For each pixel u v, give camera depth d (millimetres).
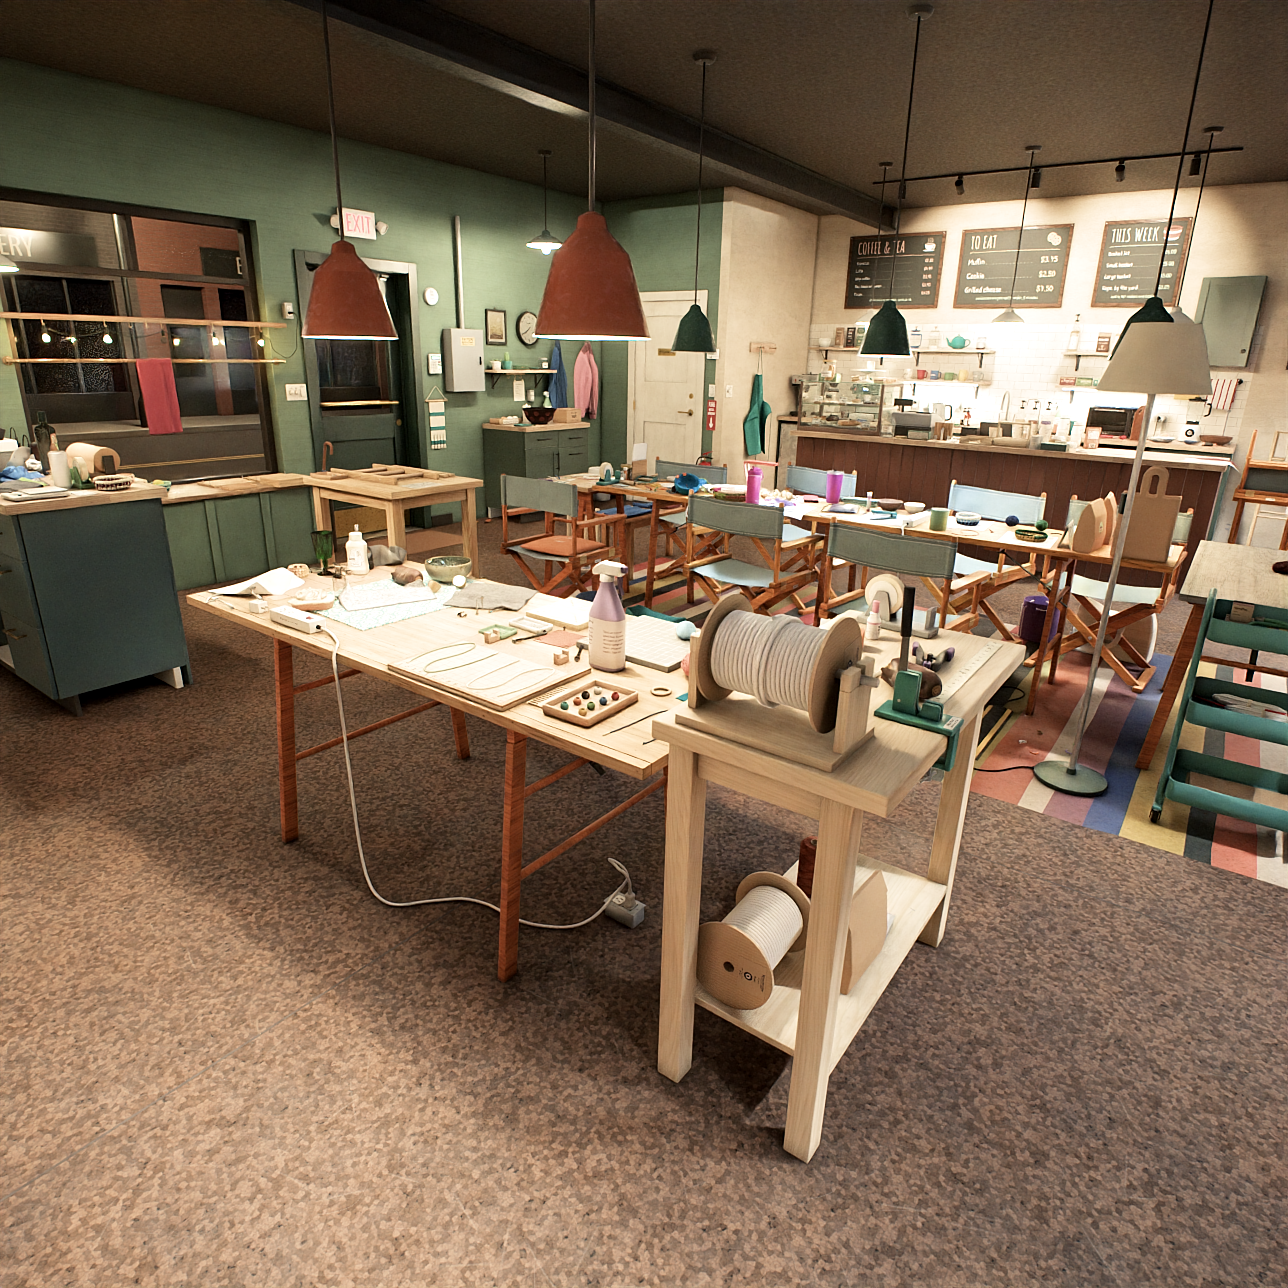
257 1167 1534
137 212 5011
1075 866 2536
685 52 4124
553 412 7532
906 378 8406
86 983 1970
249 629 4530
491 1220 1452
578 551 4470
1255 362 6784
